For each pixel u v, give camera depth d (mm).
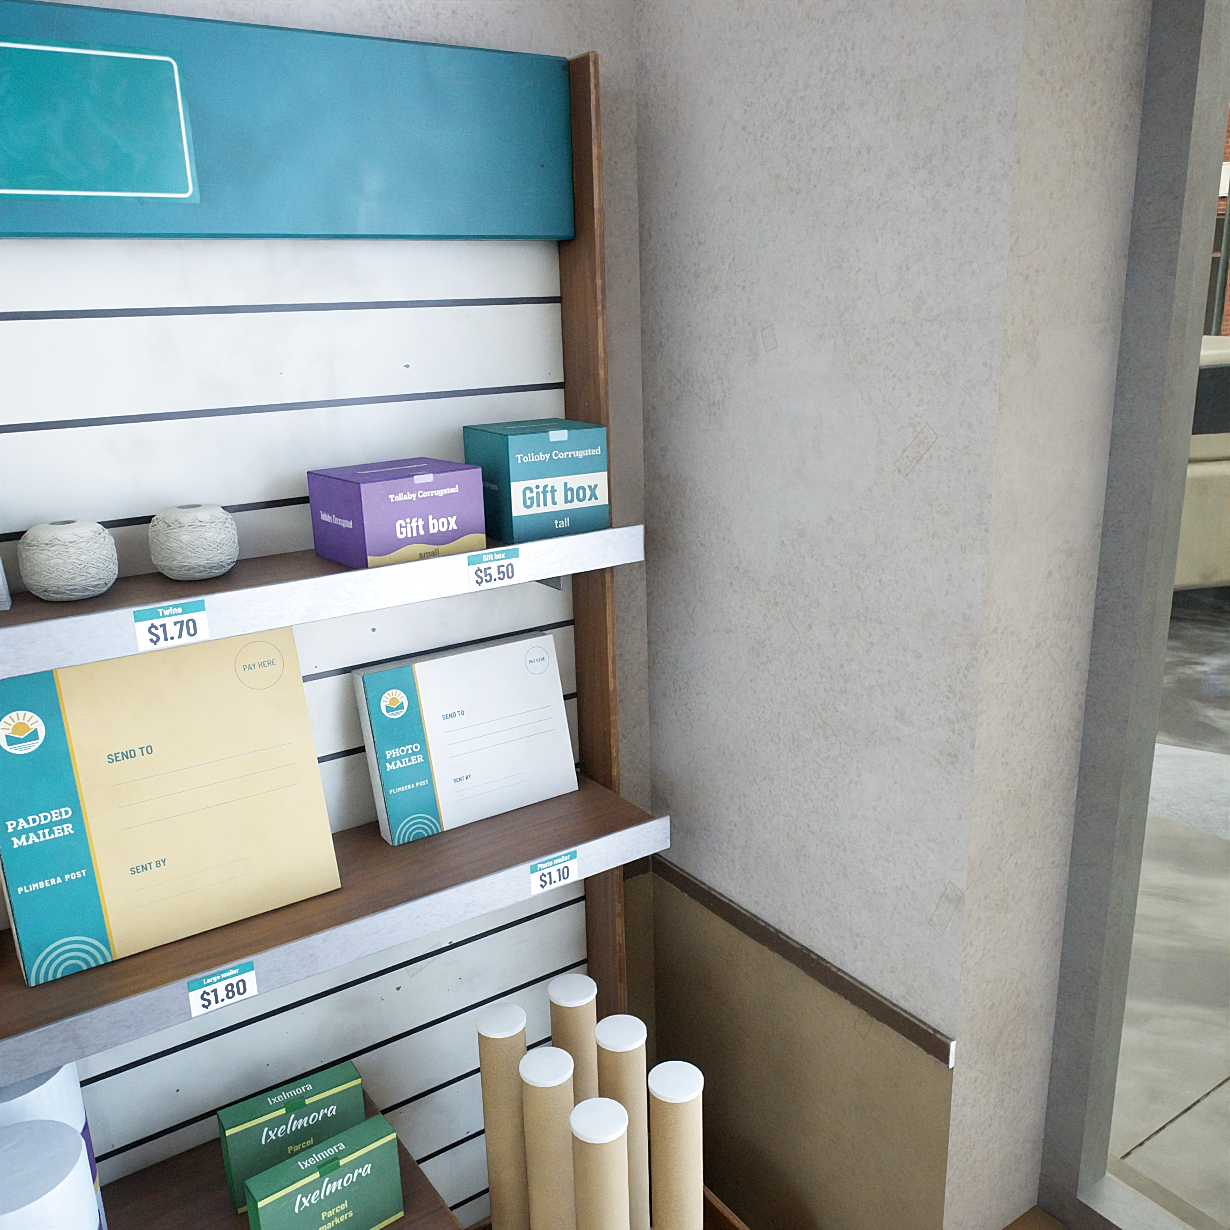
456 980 1467
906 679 1165
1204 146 1020
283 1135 1212
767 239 1215
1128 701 1159
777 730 1353
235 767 1130
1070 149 992
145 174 1021
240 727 1134
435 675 1308
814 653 1274
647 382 1441
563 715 1401
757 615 1345
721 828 1486
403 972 1417
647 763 1599
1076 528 1123
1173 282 1042
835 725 1267
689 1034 1648
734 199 1246
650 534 1497
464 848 1270
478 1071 1520
